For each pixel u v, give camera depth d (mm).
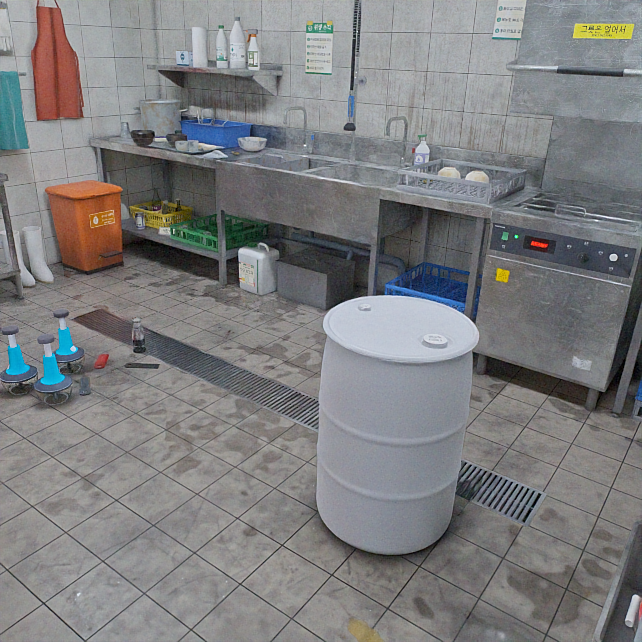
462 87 3355
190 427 2576
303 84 3967
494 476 2341
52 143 4178
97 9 4185
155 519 2070
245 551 1950
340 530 1955
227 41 4229
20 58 3857
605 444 2555
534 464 2414
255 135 4314
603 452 2502
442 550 1980
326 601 1783
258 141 4010
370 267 3290
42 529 2011
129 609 1737
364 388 1712
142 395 2799
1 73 3673
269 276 3970
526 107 2525
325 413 1866
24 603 1744
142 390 2840
